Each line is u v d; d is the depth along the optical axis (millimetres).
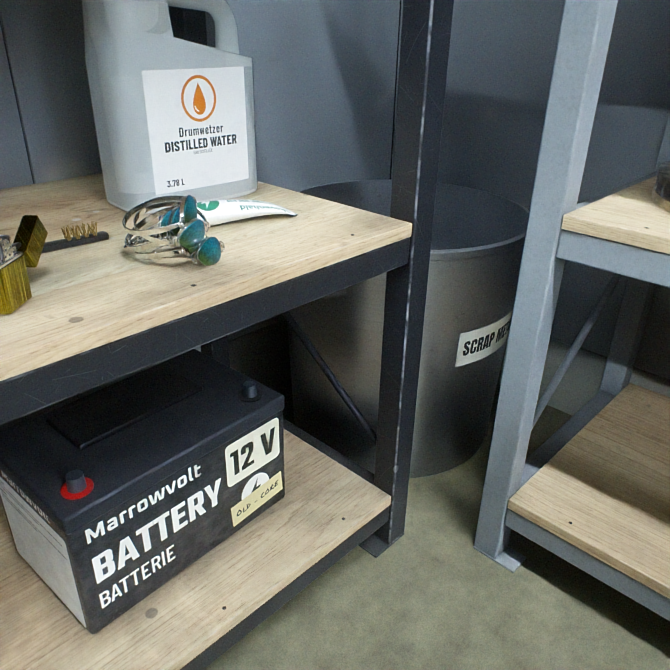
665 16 910
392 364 790
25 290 483
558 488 867
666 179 689
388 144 1322
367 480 929
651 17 923
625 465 915
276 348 1279
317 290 616
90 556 629
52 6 769
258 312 566
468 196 1179
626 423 1011
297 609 822
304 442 983
